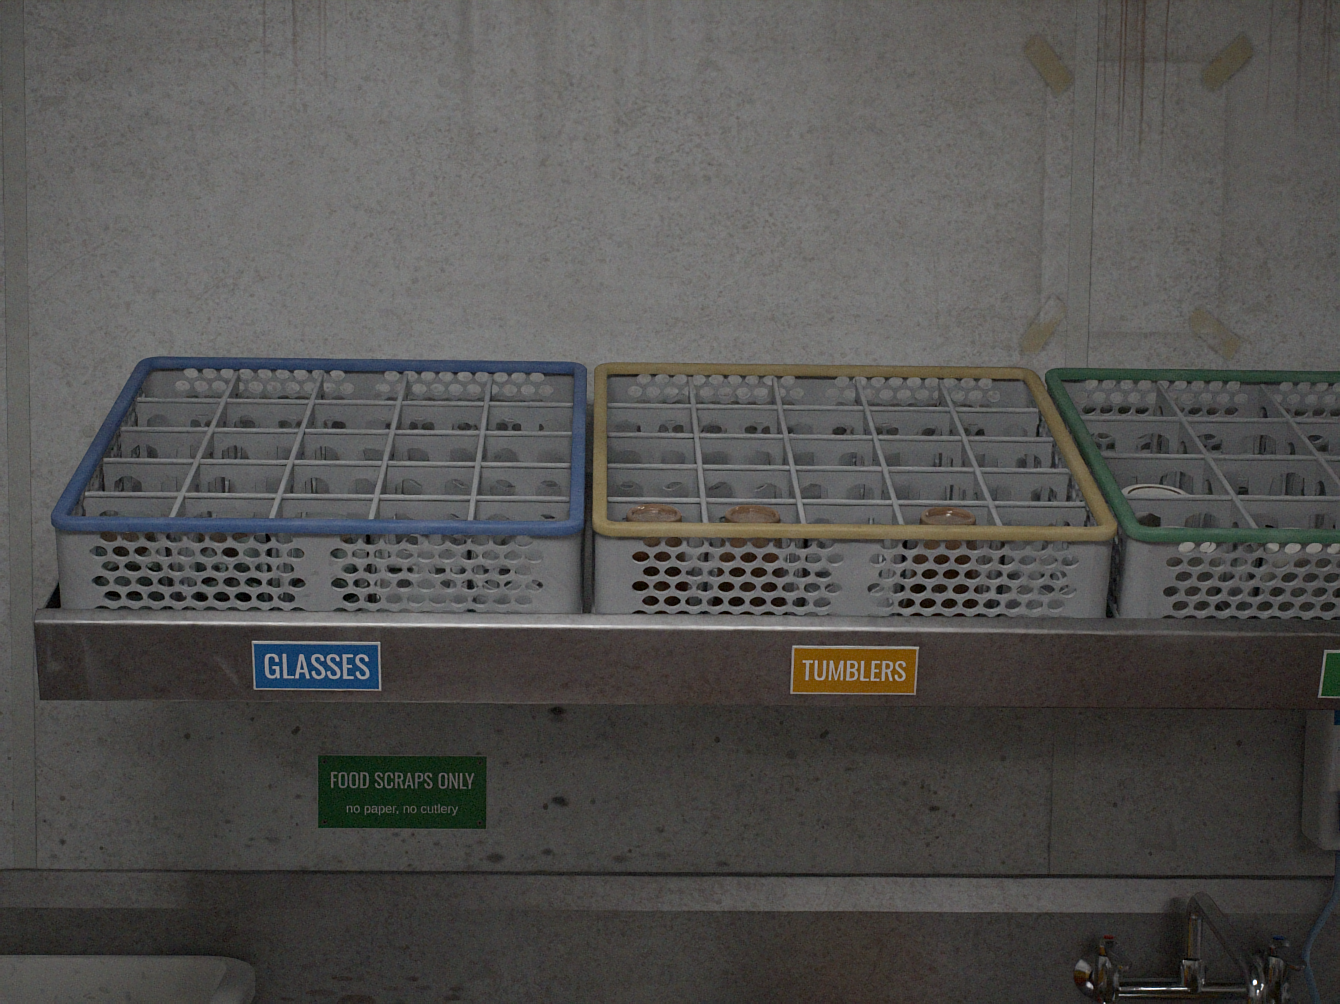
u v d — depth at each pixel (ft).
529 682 7.579
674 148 9.161
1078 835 9.511
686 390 9.264
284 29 9.063
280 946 9.371
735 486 8.167
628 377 9.018
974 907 9.453
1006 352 9.290
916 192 9.211
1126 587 7.679
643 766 9.421
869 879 9.457
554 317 9.216
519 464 8.114
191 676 7.537
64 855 9.382
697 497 8.152
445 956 9.397
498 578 7.560
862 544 7.554
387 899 9.375
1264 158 9.241
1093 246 9.256
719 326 9.242
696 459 8.191
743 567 7.571
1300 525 8.027
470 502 7.769
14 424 9.183
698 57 9.127
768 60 9.137
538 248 9.185
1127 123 9.209
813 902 9.433
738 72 9.138
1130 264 9.269
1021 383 9.063
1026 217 9.235
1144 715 9.466
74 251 9.128
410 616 7.522
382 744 9.376
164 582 8.113
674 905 9.411
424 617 7.521
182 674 7.534
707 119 9.153
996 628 7.568
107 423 8.265
